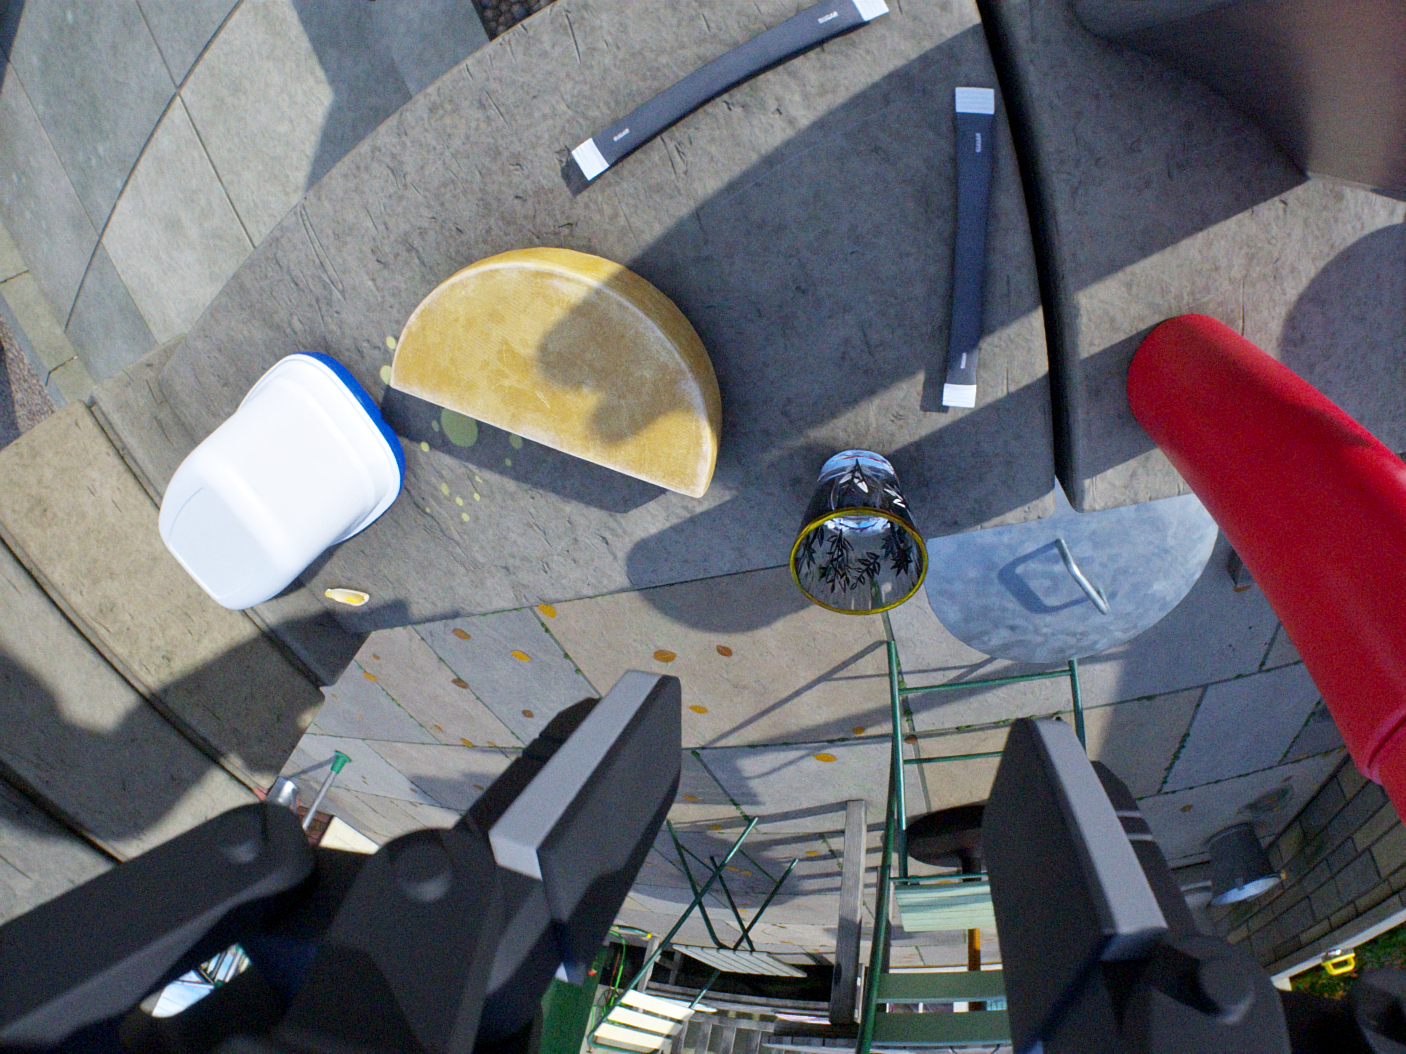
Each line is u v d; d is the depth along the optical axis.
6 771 0.146
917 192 0.156
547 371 0.187
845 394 0.208
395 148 0.163
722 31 0.131
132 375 0.245
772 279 0.184
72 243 0.708
